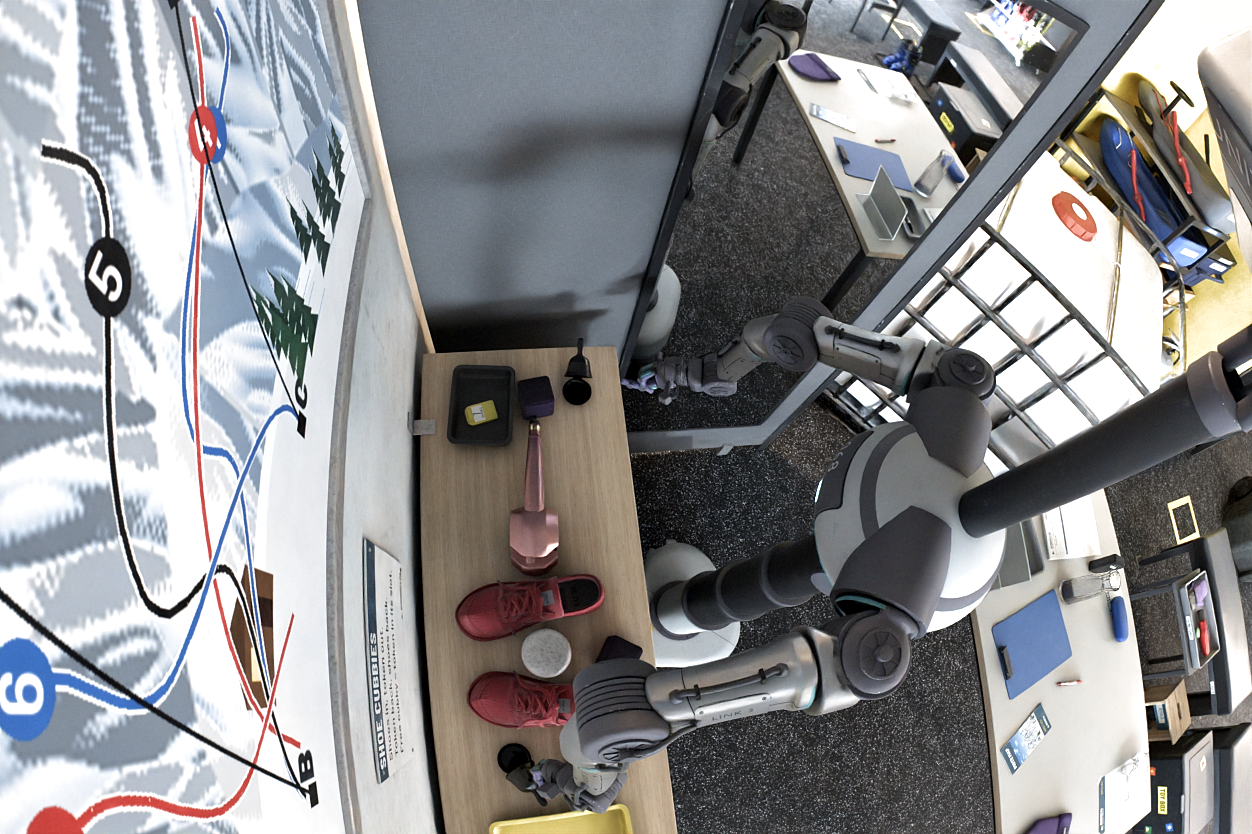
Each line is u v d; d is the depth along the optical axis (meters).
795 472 2.219
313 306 0.479
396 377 0.908
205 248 0.275
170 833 0.165
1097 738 1.189
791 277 1.126
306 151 0.432
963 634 2.035
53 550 0.142
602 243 0.995
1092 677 1.270
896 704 1.888
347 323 0.576
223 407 0.304
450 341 1.232
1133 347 1.281
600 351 1.147
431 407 1.047
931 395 0.611
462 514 0.977
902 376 0.666
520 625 0.879
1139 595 2.013
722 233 0.978
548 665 0.667
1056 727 1.196
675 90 0.699
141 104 0.187
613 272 1.080
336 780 0.395
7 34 0.088
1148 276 1.474
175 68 0.209
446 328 1.182
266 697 0.310
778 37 0.606
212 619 0.262
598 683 0.477
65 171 0.143
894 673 0.455
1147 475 2.575
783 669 0.460
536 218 0.912
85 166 0.156
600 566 0.978
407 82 0.624
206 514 0.274
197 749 0.213
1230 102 0.134
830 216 0.952
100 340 0.181
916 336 1.764
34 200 0.128
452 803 0.775
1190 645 1.669
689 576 1.735
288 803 0.297
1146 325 1.346
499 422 1.052
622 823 0.794
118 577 0.183
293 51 0.366
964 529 0.518
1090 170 1.635
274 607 0.351
